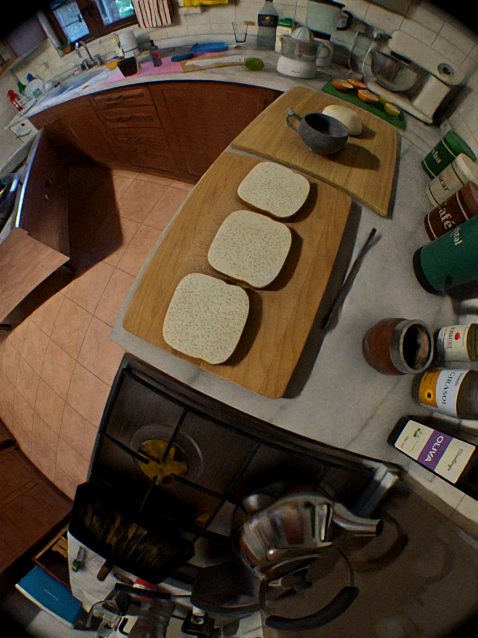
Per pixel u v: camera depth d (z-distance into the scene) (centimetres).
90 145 94.8
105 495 26.2
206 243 28.7
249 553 17.5
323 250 28.6
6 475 70.6
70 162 121.5
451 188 24.5
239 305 26.6
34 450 110.5
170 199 128.0
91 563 23.8
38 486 89.7
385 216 31.7
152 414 32.8
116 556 24.5
